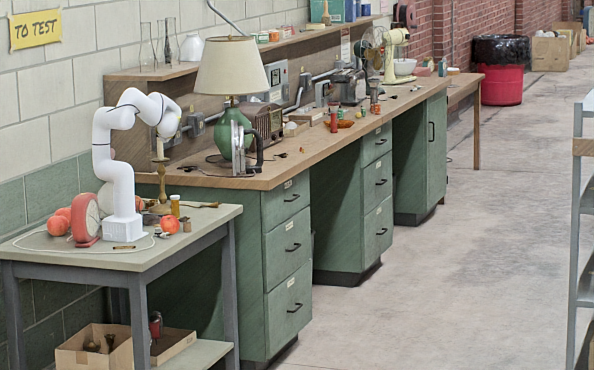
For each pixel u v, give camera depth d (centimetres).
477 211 792.7
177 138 513.4
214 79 492.2
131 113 428.8
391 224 673.3
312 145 555.4
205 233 451.0
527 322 571.9
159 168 468.4
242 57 492.6
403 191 753.2
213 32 604.8
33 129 452.6
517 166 933.6
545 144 1022.2
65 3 469.0
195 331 492.1
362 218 622.4
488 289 625.0
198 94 541.2
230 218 473.0
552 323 569.4
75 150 483.4
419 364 521.5
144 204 481.0
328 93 642.4
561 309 589.5
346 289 631.2
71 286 486.0
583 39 1738.8
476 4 1257.7
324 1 704.9
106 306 514.8
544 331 558.7
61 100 470.6
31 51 447.9
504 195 836.7
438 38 1081.4
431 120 748.2
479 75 900.0
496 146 1017.6
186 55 540.5
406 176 750.3
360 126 603.9
